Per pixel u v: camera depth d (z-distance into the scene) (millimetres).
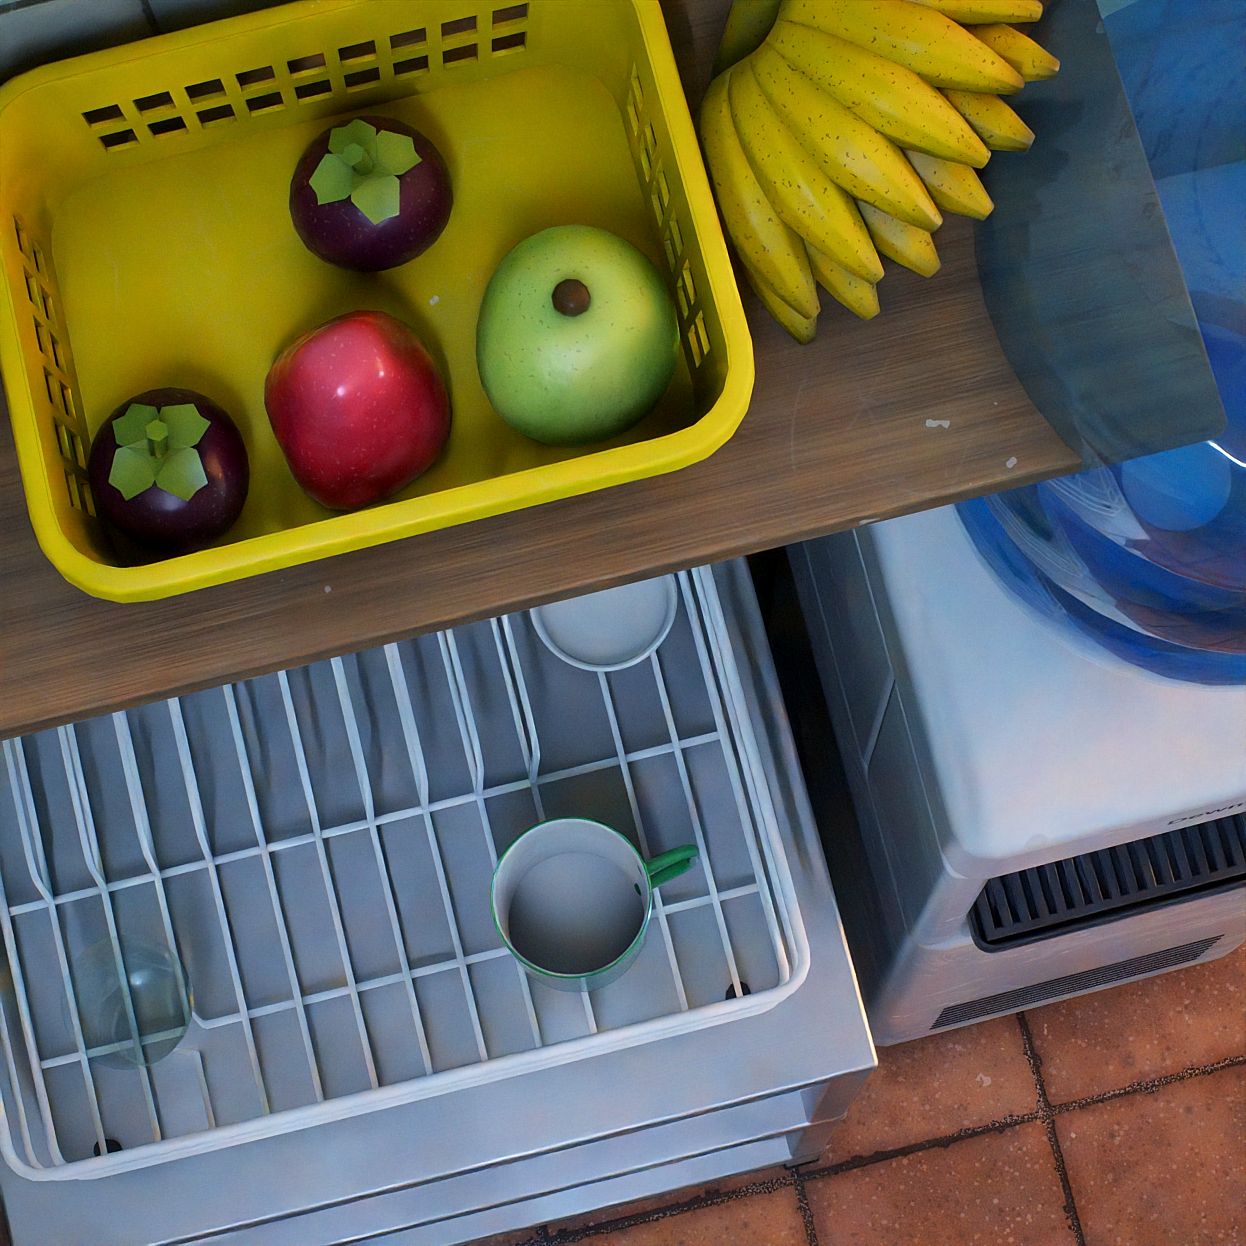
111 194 1225
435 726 1720
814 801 2267
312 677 1727
